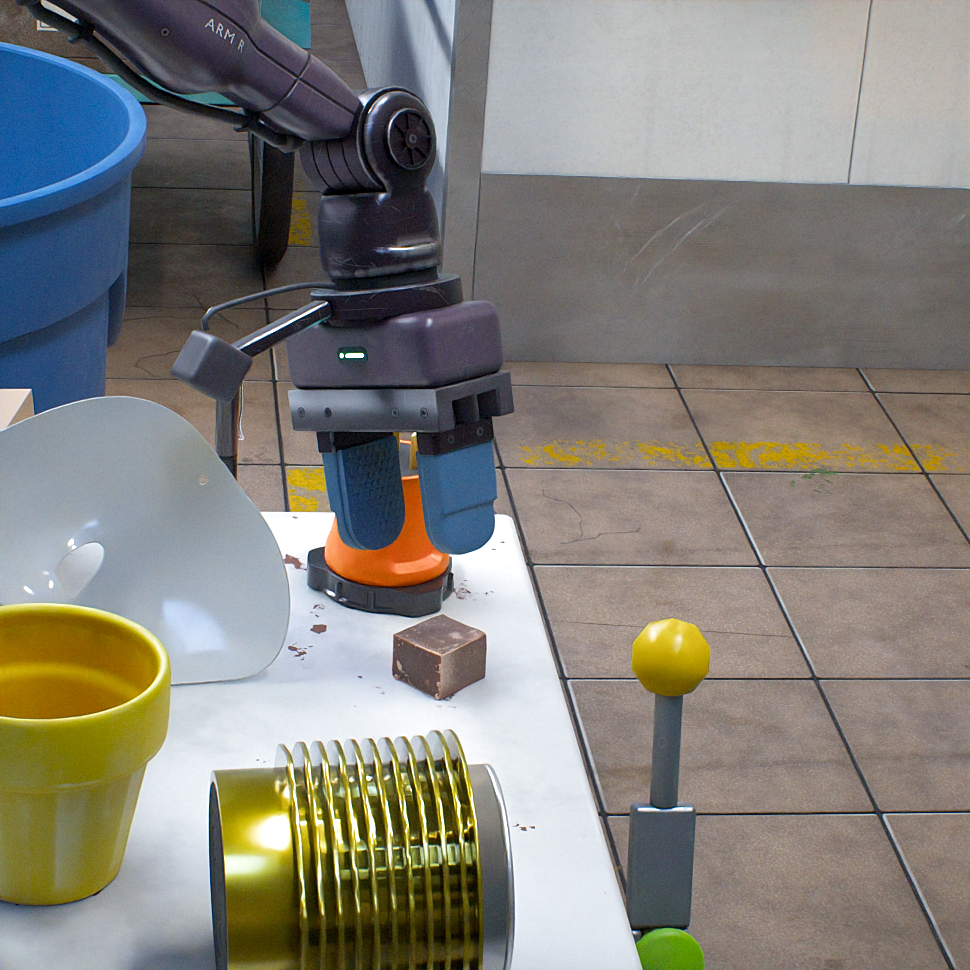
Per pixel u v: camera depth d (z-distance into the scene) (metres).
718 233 3.853
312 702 1.200
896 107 3.806
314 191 4.595
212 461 1.210
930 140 3.834
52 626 1.066
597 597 3.192
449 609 1.297
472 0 3.660
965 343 3.977
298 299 4.084
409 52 4.385
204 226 4.379
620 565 3.282
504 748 1.173
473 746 1.173
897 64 3.777
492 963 0.942
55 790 0.989
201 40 1.082
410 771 0.944
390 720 1.190
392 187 1.161
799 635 3.134
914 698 3.005
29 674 1.069
